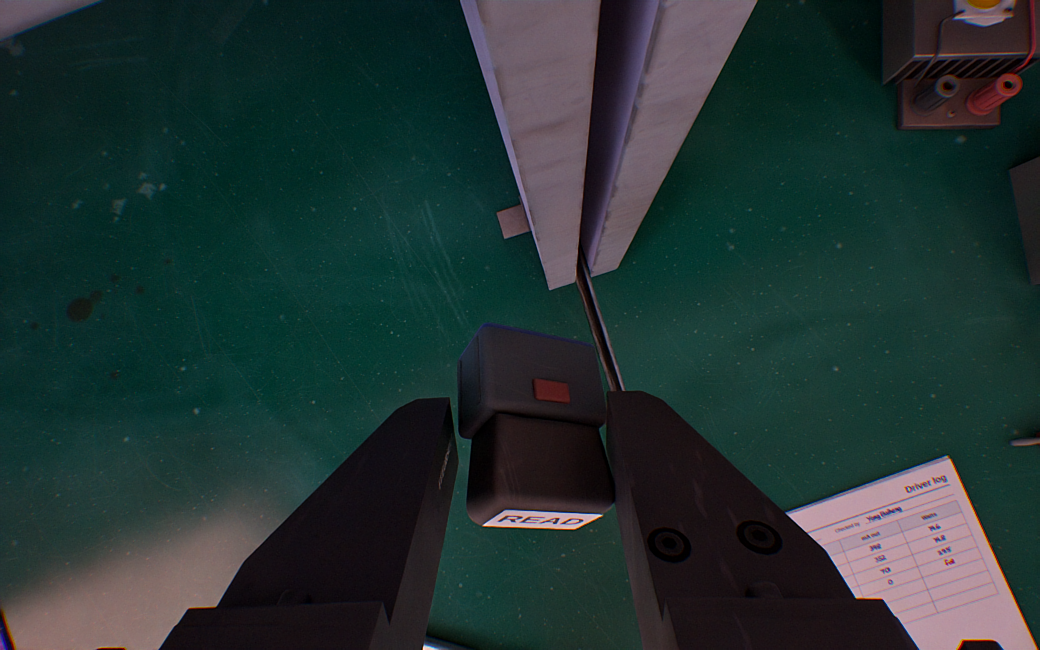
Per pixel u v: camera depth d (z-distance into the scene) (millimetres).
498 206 322
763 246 304
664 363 306
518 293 318
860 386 294
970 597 280
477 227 323
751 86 310
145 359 342
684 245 309
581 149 117
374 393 324
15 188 359
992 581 279
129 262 347
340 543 105
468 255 322
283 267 335
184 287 342
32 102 362
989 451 285
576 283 315
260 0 348
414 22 335
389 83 334
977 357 288
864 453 291
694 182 310
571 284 314
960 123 290
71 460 343
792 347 299
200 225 343
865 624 76
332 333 329
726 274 305
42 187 357
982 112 287
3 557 344
